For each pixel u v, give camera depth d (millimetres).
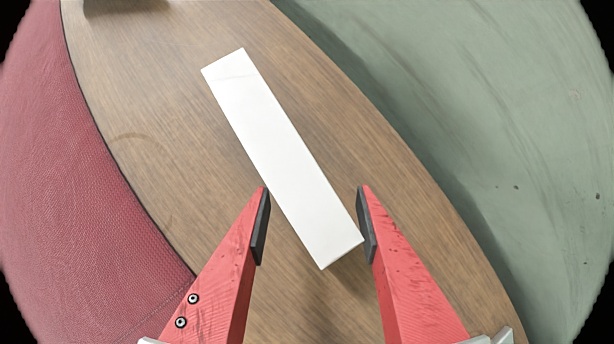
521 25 62
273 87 151
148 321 117
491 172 131
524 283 155
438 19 95
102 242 120
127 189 129
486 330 147
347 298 139
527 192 111
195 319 52
